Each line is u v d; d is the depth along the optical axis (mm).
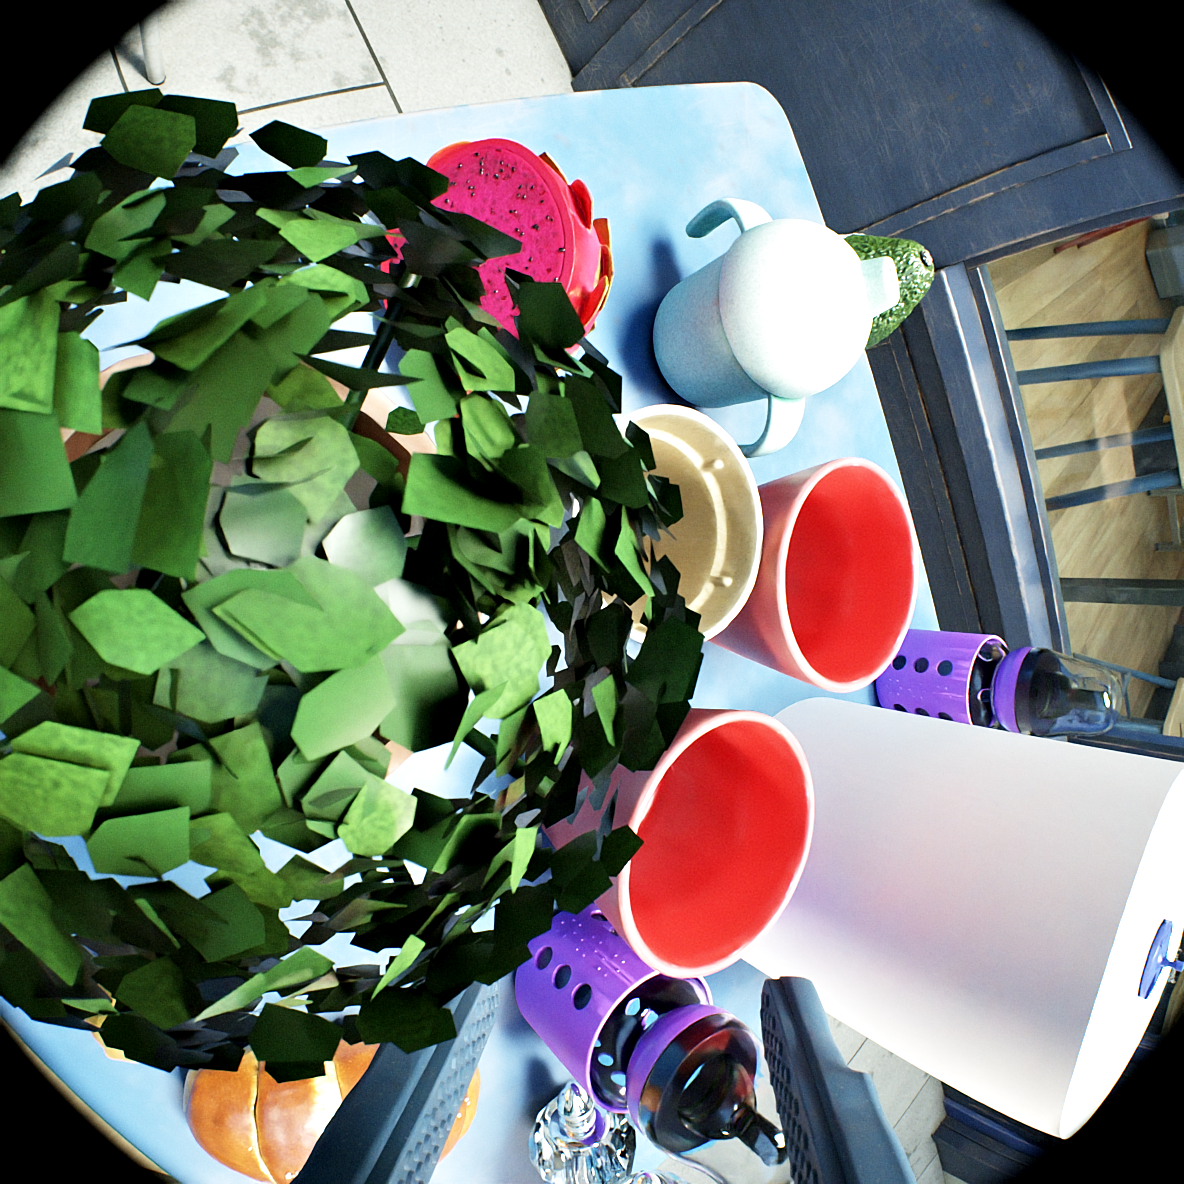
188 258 52
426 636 66
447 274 89
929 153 774
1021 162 693
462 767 287
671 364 317
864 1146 86
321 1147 84
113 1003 176
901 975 262
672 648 80
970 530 1050
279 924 71
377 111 951
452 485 59
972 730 326
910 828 283
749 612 276
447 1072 108
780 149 390
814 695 420
